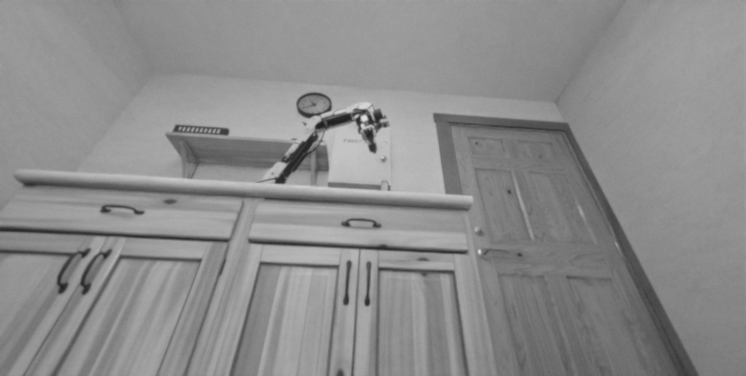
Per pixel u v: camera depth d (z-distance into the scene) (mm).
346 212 971
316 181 1799
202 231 894
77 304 753
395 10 1898
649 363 1358
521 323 1418
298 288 819
